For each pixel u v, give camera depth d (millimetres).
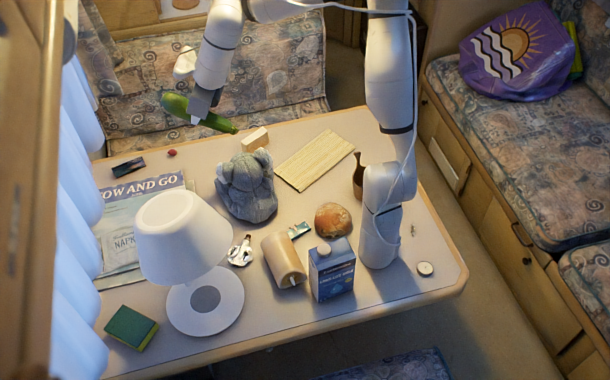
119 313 1181
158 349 1158
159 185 1451
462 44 2124
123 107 1838
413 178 1034
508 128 1891
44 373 234
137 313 1179
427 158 2443
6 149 309
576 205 1669
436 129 2276
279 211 1393
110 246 1316
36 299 298
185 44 1749
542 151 1827
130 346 1158
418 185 1440
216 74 1081
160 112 1901
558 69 1880
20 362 272
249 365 1838
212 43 1005
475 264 2074
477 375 1798
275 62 1867
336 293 1213
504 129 1889
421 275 1256
